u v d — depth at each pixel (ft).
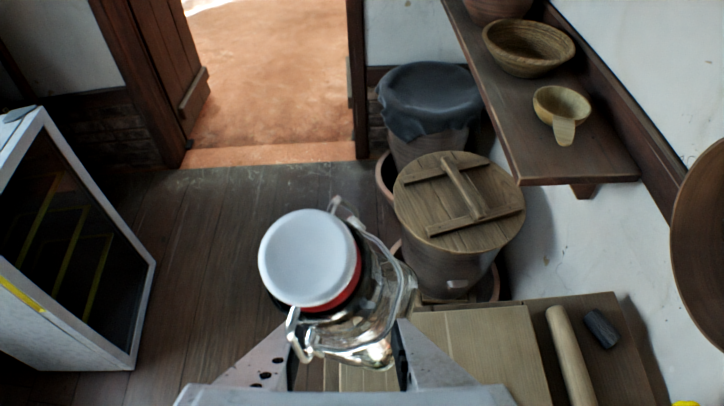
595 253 2.713
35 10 4.187
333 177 6.304
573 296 2.236
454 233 3.120
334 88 7.985
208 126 7.291
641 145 2.083
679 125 1.812
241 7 11.136
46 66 4.834
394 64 5.258
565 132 2.091
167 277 5.129
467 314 2.070
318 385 4.200
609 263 2.533
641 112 2.093
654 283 2.057
